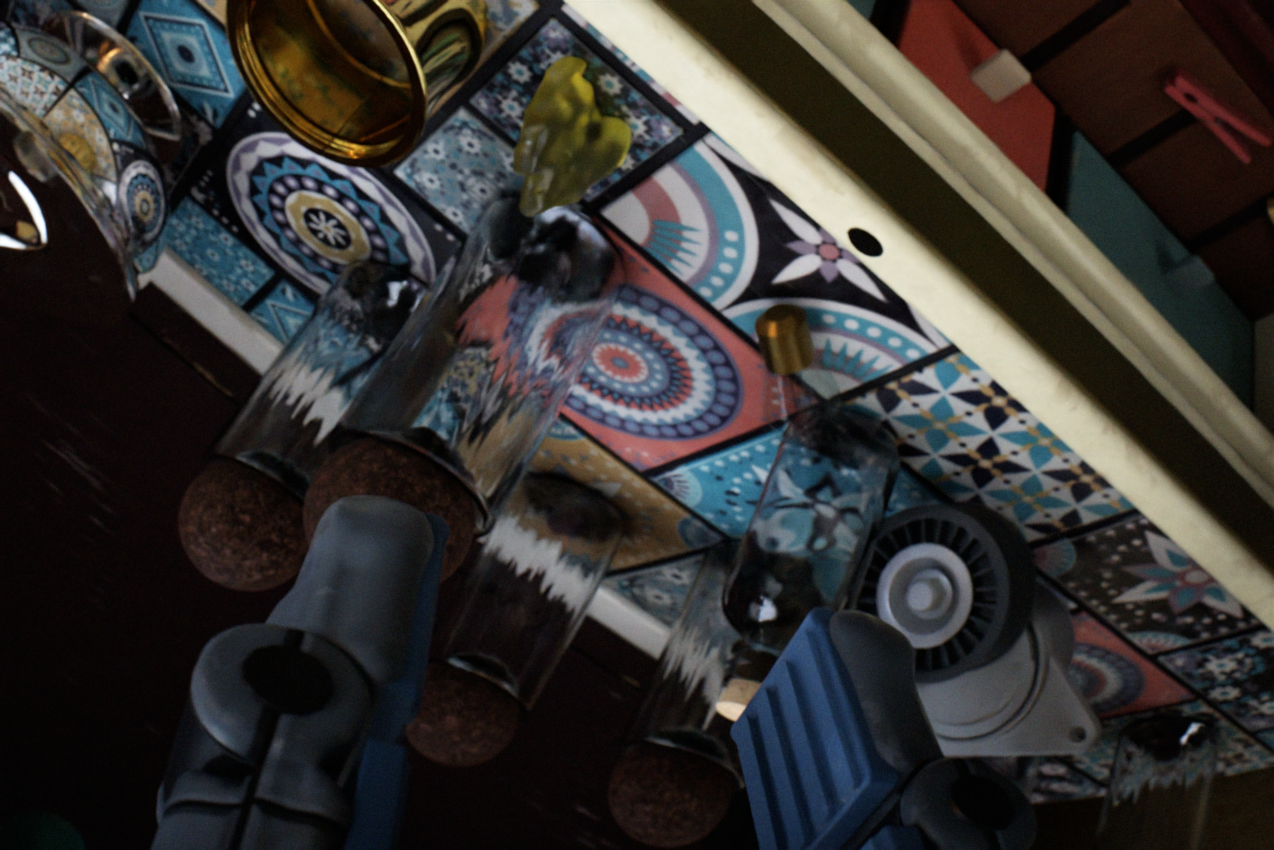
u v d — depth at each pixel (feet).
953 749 0.985
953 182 0.930
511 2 0.967
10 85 1.076
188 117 1.301
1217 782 2.983
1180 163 1.800
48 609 1.253
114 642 1.271
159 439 1.465
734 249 1.015
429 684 1.174
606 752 1.495
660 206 1.027
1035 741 0.921
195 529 1.023
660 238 1.051
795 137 0.855
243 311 1.554
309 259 1.356
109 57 1.282
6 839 1.099
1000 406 0.977
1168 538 0.977
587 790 1.444
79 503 1.356
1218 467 0.919
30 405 1.396
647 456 1.283
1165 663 1.104
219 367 1.581
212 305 1.557
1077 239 1.032
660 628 1.579
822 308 1.008
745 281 1.033
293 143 1.229
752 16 0.894
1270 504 0.950
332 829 0.221
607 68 0.961
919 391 1.015
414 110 0.928
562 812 1.405
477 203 1.143
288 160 1.253
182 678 1.286
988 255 0.892
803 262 0.986
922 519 1.041
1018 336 0.868
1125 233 1.753
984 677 0.972
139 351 1.522
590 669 1.569
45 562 1.287
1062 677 0.933
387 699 0.280
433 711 1.143
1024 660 0.948
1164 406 0.919
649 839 1.027
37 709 1.167
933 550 1.010
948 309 0.871
